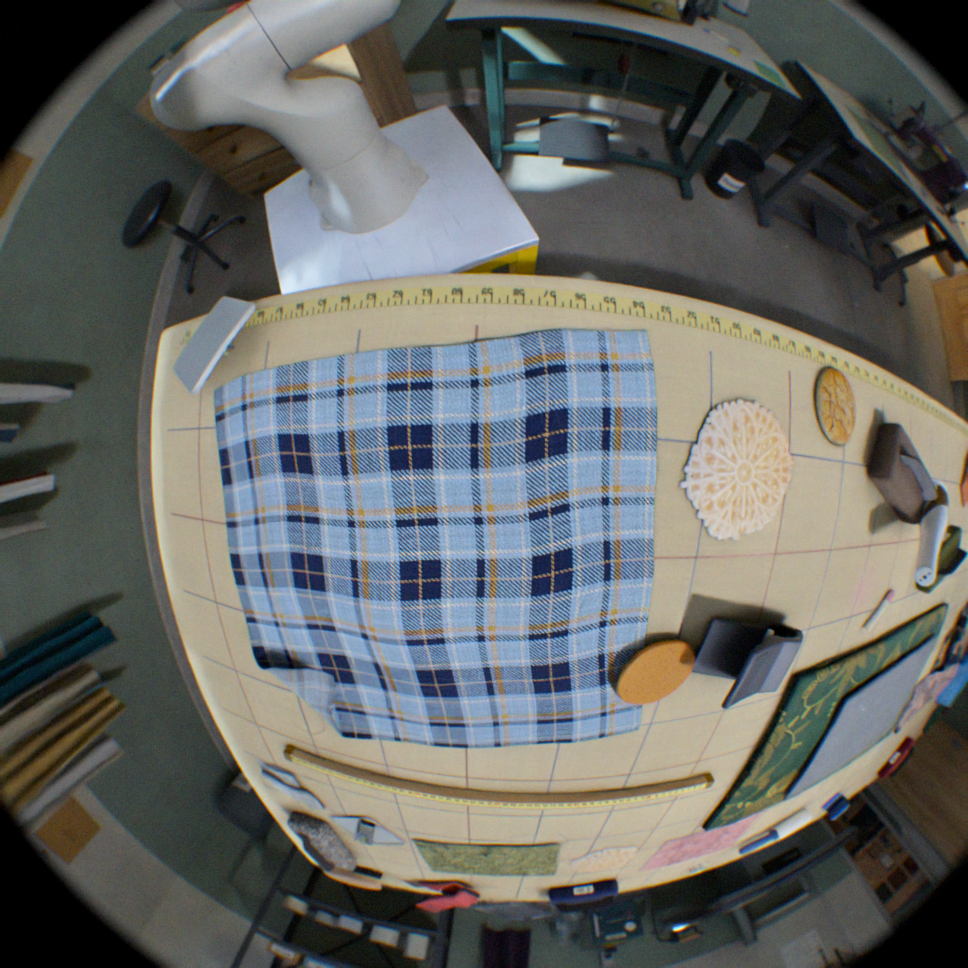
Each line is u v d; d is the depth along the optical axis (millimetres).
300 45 74
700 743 298
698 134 914
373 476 268
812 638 279
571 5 239
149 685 950
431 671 287
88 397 713
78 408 662
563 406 258
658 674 270
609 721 291
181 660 1248
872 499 258
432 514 270
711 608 276
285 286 403
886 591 271
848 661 266
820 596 273
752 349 248
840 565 268
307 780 325
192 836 663
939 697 322
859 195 627
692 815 321
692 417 257
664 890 879
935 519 190
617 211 1022
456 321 253
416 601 279
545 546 271
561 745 298
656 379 254
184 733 1075
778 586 272
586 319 251
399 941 507
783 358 247
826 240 868
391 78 632
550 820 319
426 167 376
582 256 1053
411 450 265
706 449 257
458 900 313
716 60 264
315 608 283
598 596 275
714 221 1004
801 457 257
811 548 267
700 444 256
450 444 264
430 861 345
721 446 256
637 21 242
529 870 342
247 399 263
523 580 275
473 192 382
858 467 255
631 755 299
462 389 259
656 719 292
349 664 290
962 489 239
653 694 273
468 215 388
